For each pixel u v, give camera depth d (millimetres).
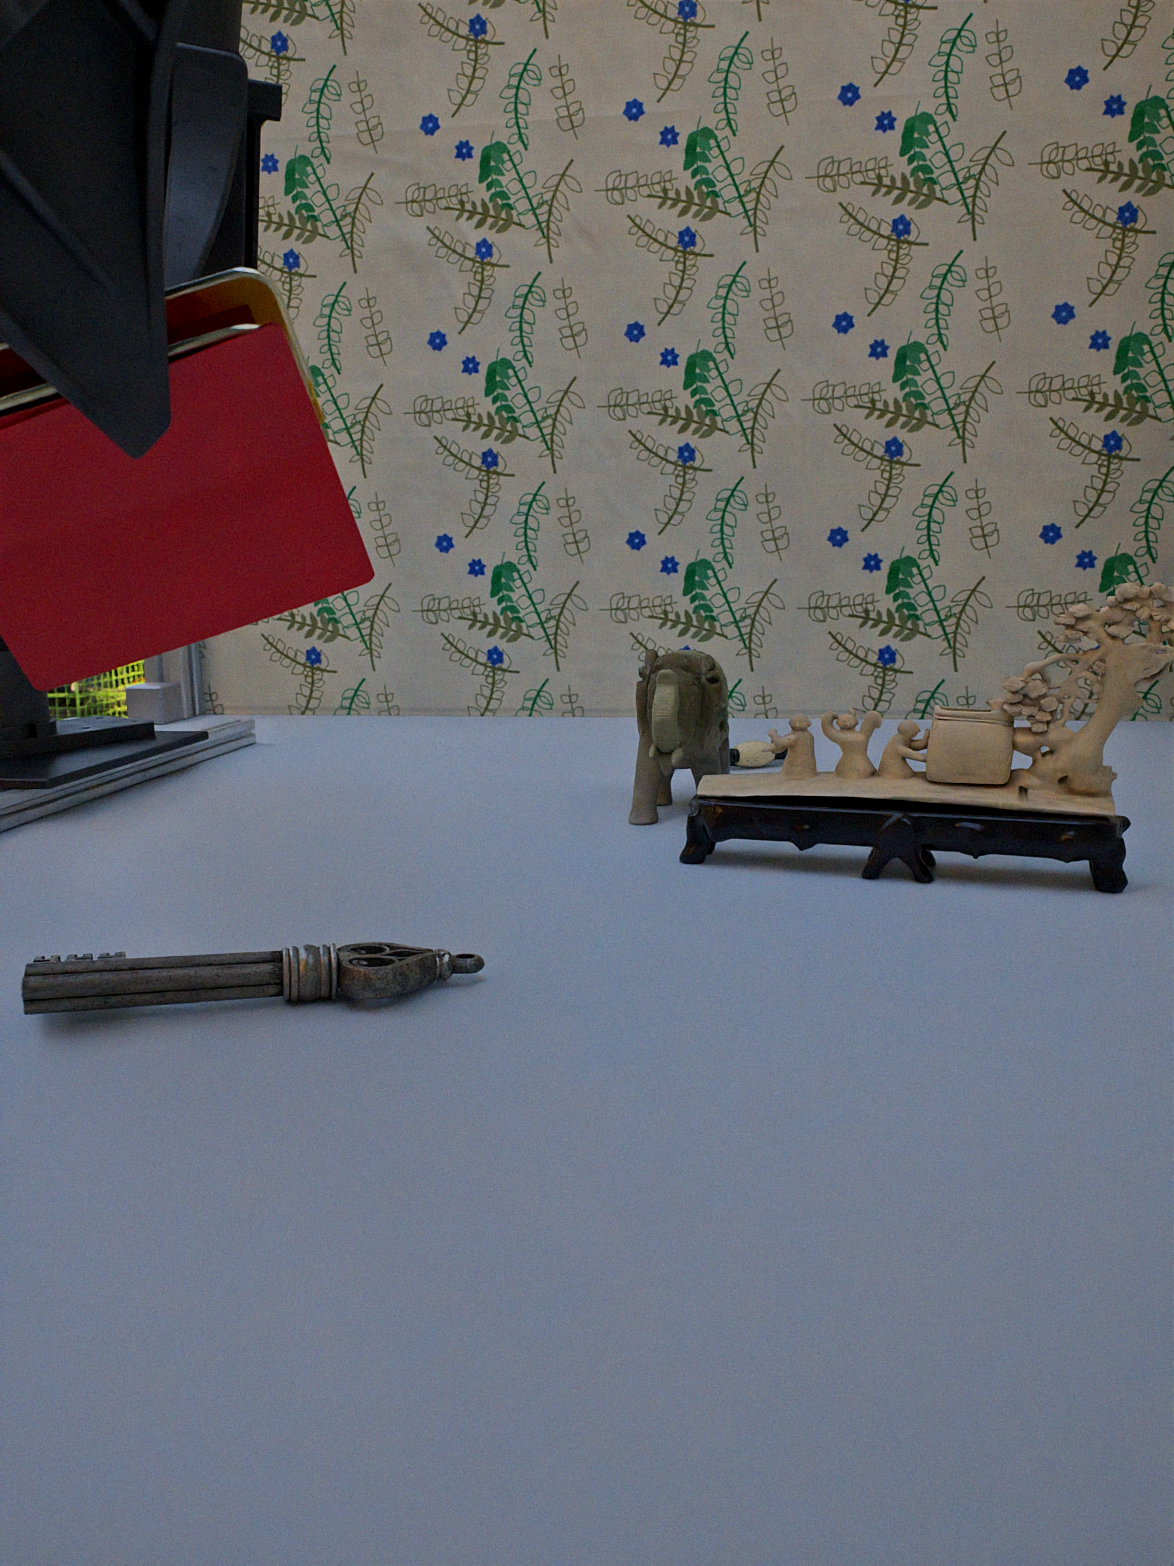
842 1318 227
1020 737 525
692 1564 172
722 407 1049
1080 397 1004
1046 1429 198
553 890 527
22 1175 285
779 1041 359
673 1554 174
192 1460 193
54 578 304
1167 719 1040
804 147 1001
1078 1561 172
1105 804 514
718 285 1031
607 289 1046
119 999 377
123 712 4409
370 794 754
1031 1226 258
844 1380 210
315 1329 226
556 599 1104
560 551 1095
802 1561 172
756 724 1053
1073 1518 179
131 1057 353
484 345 1071
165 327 261
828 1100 319
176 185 348
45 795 698
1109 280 984
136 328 258
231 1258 250
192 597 317
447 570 1114
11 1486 188
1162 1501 182
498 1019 379
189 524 307
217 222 351
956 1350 218
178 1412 204
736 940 455
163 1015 386
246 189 392
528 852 597
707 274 1031
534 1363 216
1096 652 509
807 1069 339
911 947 444
